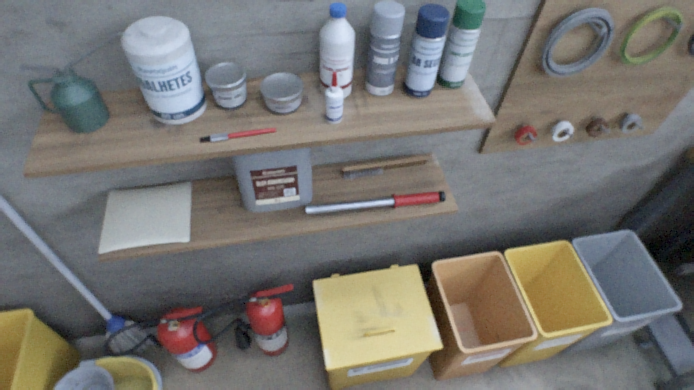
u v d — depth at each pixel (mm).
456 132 1274
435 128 907
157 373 1614
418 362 1687
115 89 937
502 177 1518
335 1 873
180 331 1570
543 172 1543
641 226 1874
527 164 1482
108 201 1149
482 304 1901
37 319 1568
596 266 2019
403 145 1276
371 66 907
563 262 1791
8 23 781
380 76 914
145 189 1172
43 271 1442
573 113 1277
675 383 1781
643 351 1990
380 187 1231
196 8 829
